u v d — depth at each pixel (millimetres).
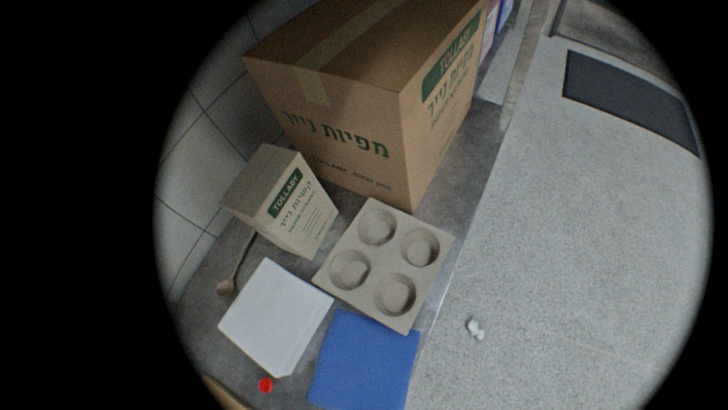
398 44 337
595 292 691
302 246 480
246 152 577
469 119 732
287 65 320
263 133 606
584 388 579
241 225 562
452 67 436
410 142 388
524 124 982
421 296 464
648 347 618
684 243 767
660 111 1081
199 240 524
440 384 585
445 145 630
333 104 355
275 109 429
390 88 291
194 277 500
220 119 478
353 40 342
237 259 525
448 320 653
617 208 821
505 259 731
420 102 362
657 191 862
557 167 890
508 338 635
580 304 676
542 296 685
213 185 519
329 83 321
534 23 502
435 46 337
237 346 445
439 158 622
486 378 592
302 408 406
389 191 526
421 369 599
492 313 663
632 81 1176
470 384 586
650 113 1061
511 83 654
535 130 969
